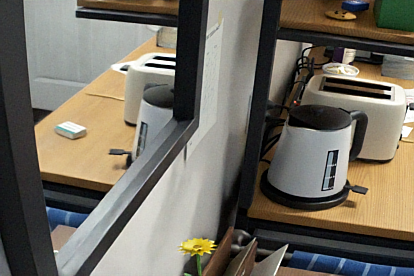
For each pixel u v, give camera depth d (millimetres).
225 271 1116
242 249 1191
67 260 471
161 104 626
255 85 1018
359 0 1060
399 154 1419
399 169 1352
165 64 604
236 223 1219
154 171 612
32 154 347
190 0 630
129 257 676
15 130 321
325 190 1172
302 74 1877
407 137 1492
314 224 1172
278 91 1754
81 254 480
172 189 800
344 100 1296
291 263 1173
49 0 344
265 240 1264
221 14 827
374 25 965
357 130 1238
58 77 384
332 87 1354
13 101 311
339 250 1234
